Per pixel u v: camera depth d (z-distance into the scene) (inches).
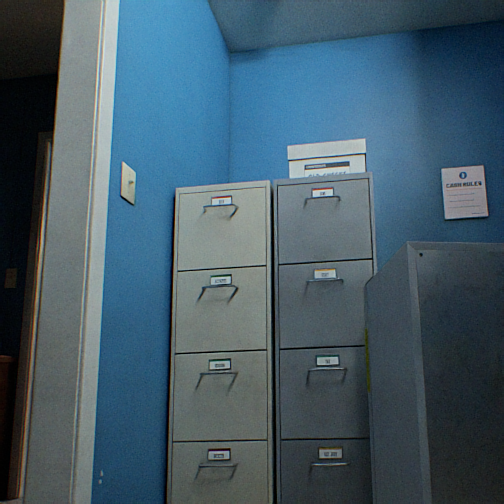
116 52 49.66
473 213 82.34
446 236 82.91
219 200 61.65
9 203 95.37
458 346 35.11
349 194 59.63
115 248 48.46
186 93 70.19
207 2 82.04
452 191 83.49
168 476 56.33
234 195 61.60
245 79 93.47
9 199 95.54
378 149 87.35
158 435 56.08
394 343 39.81
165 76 62.89
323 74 91.48
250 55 94.28
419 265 35.79
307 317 57.56
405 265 36.29
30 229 93.71
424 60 89.31
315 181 60.51
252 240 60.20
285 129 90.46
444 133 86.27
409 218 84.32
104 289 46.10
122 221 50.09
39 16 84.22
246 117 91.97
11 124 98.67
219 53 87.73
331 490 53.73
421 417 33.68
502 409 34.77
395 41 90.77
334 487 53.74
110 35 48.61
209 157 79.31
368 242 58.23
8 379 86.76
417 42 90.14
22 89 99.87
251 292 59.01
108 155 47.19
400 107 88.25
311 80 91.58
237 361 57.70
